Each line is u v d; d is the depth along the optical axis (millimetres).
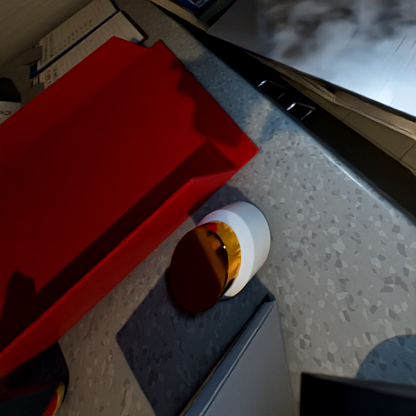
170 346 159
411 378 116
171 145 254
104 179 263
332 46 225
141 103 315
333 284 146
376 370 121
